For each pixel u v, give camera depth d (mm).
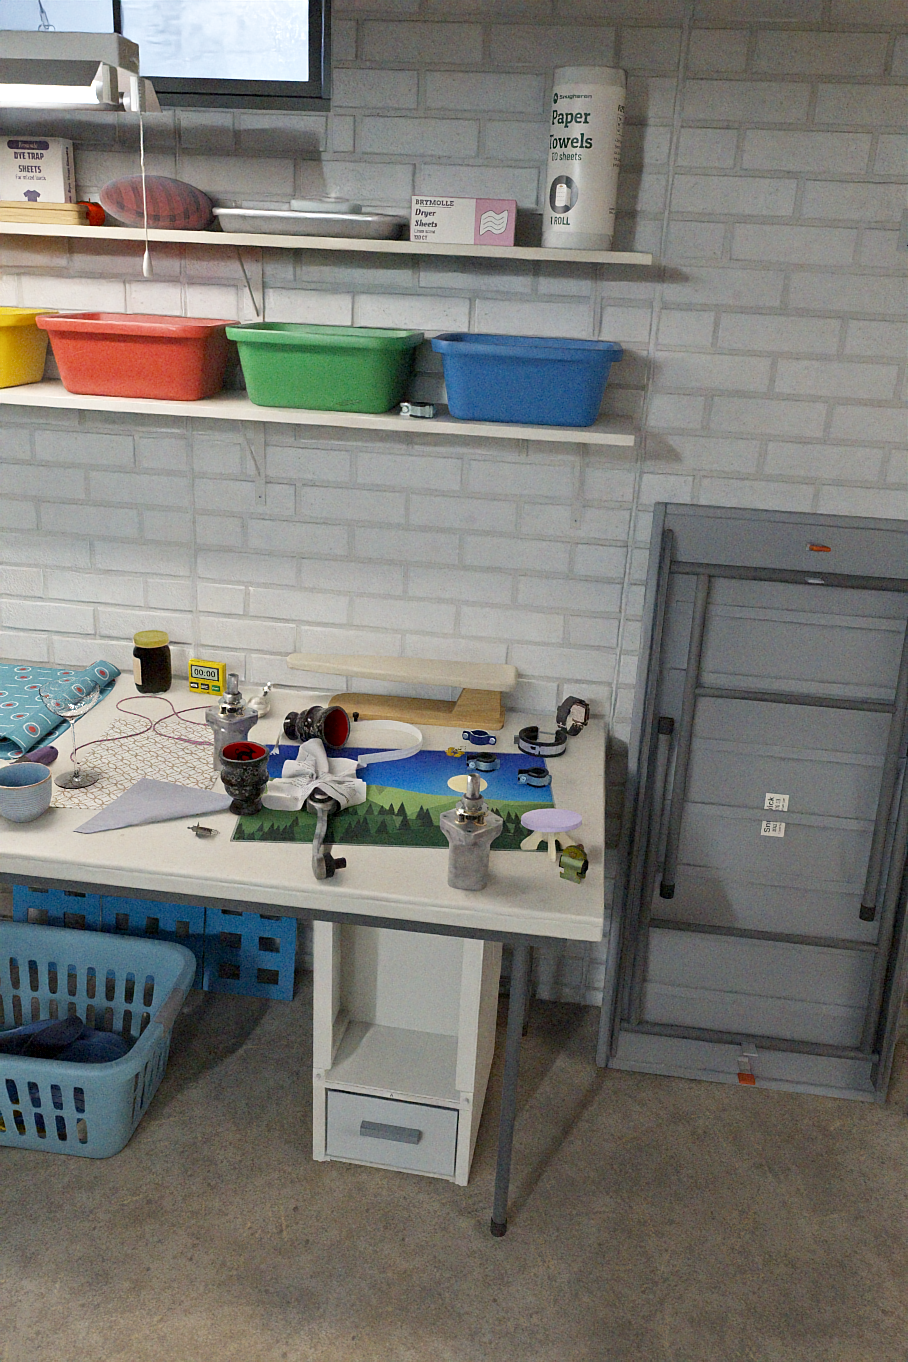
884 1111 2306
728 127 1924
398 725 2208
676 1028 2312
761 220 1968
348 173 2030
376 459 2207
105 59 1448
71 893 2684
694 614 2127
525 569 2248
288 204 2063
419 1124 2028
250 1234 1944
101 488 2308
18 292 2194
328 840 1781
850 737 2177
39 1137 2070
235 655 2399
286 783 1922
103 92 1440
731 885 2271
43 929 2316
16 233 1952
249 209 1892
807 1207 2058
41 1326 1761
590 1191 2070
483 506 2211
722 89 1902
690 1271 1915
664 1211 2034
